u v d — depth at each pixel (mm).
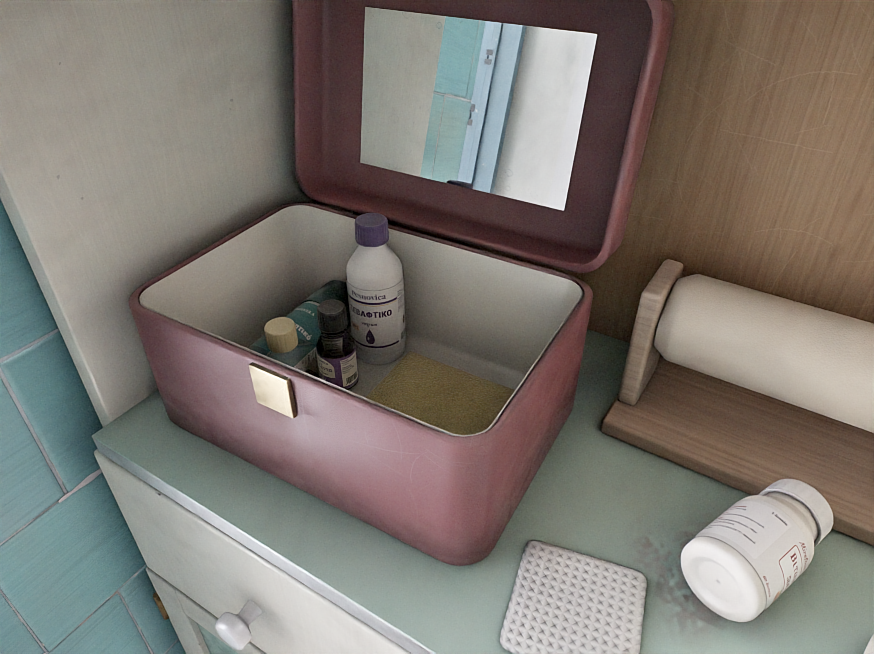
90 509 586
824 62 416
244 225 584
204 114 508
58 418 528
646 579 411
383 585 408
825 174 448
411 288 569
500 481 384
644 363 488
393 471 388
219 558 495
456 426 482
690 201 509
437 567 418
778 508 393
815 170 451
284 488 470
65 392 526
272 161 588
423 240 533
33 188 413
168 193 502
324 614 435
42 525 547
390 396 508
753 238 498
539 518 449
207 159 524
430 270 546
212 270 523
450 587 407
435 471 366
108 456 516
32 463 520
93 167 443
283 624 494
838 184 447
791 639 380
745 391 532
